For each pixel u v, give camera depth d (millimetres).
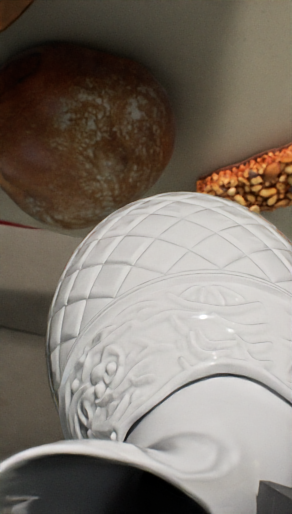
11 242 1631
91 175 473
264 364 184
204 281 196
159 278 198
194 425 167
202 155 537
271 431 174
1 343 1817
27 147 470
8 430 2012
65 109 464
